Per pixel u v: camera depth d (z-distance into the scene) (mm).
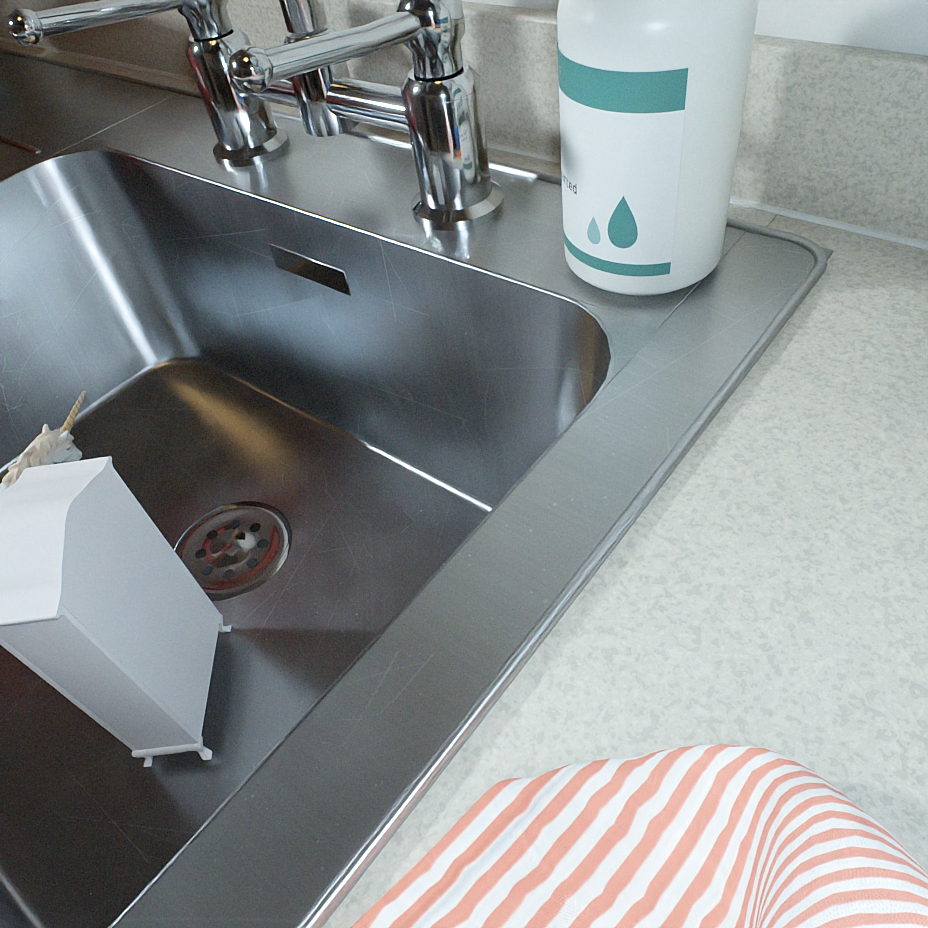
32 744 433
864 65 310
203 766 412
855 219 355
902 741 198
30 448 460
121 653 337
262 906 188
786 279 336
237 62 276
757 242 358
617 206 304
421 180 392
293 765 212
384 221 415
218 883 193
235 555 509
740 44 264
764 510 254
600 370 343
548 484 272
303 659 450
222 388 635
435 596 245
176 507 548
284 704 431
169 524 537
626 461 274
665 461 269
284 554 504
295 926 184
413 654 232
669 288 331
